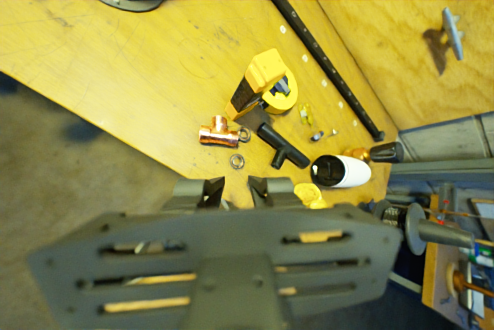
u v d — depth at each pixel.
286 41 0.366
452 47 0.371
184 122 0.240
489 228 0.915
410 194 1.045
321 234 0.372
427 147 0.691
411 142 0.710
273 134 0.287
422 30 0.390
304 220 0.052
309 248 0.056
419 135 0.662
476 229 1.012
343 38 0.483
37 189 0.726
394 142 0.329
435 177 0.693
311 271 0.060
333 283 0.062
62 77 0.179
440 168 0.671
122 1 0.210
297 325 1.400
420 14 0.371
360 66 0.525
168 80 0.234
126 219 0.064
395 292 2.350
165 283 0.055
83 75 0.188
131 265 0.051
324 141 0.406
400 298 2.414
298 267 1.460
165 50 0.235
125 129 0.204
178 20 0.248
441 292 0.757
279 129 0.334
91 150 0.827
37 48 0.171
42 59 0.173
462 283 0.791
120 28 0.210
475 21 0.342
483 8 0.324
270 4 0.350
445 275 0.809
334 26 0.470
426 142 0.674
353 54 0.506
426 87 0.484
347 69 0.492
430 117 0.551
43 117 0.753
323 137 0.405
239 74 0.296
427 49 0.414
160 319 0.058
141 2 0.221
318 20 0.436
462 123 0.547
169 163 0.226
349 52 0.507
